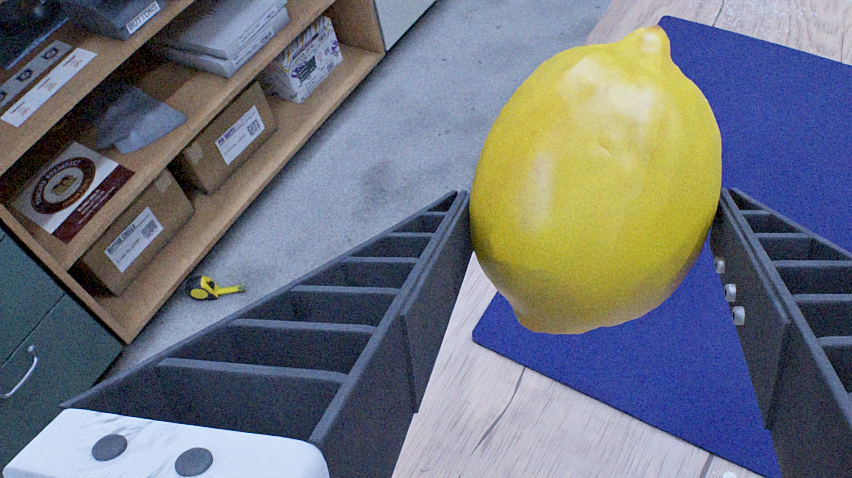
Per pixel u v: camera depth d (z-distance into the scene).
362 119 1.878
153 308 1.486
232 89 1.481
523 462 0.360
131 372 0.089
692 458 0.343
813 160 0.445
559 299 0.131
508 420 0.376
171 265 1.553
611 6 0.594
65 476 0.069
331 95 1.831
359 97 1.940
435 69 1.959
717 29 0.547
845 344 0.077
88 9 1.185
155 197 1.513
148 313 1.478
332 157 1.805
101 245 1.422
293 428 0.089
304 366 0.101
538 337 0.402
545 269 0.127
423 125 1.819
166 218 1.566
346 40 1.951
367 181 1.727
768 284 0.097
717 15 0.563
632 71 0.123
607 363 0.383
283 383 0.086
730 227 0.123
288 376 0.085
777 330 0.089
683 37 0.547
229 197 1.657
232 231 1.704
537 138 0.125
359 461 0.083
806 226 0.413
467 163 1.705
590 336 0.396
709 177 0.123
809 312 0.090
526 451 0.363
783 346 0.087
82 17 1.239
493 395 0.387
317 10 1.623
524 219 0.126
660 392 0.366
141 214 1.491
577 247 0.123
